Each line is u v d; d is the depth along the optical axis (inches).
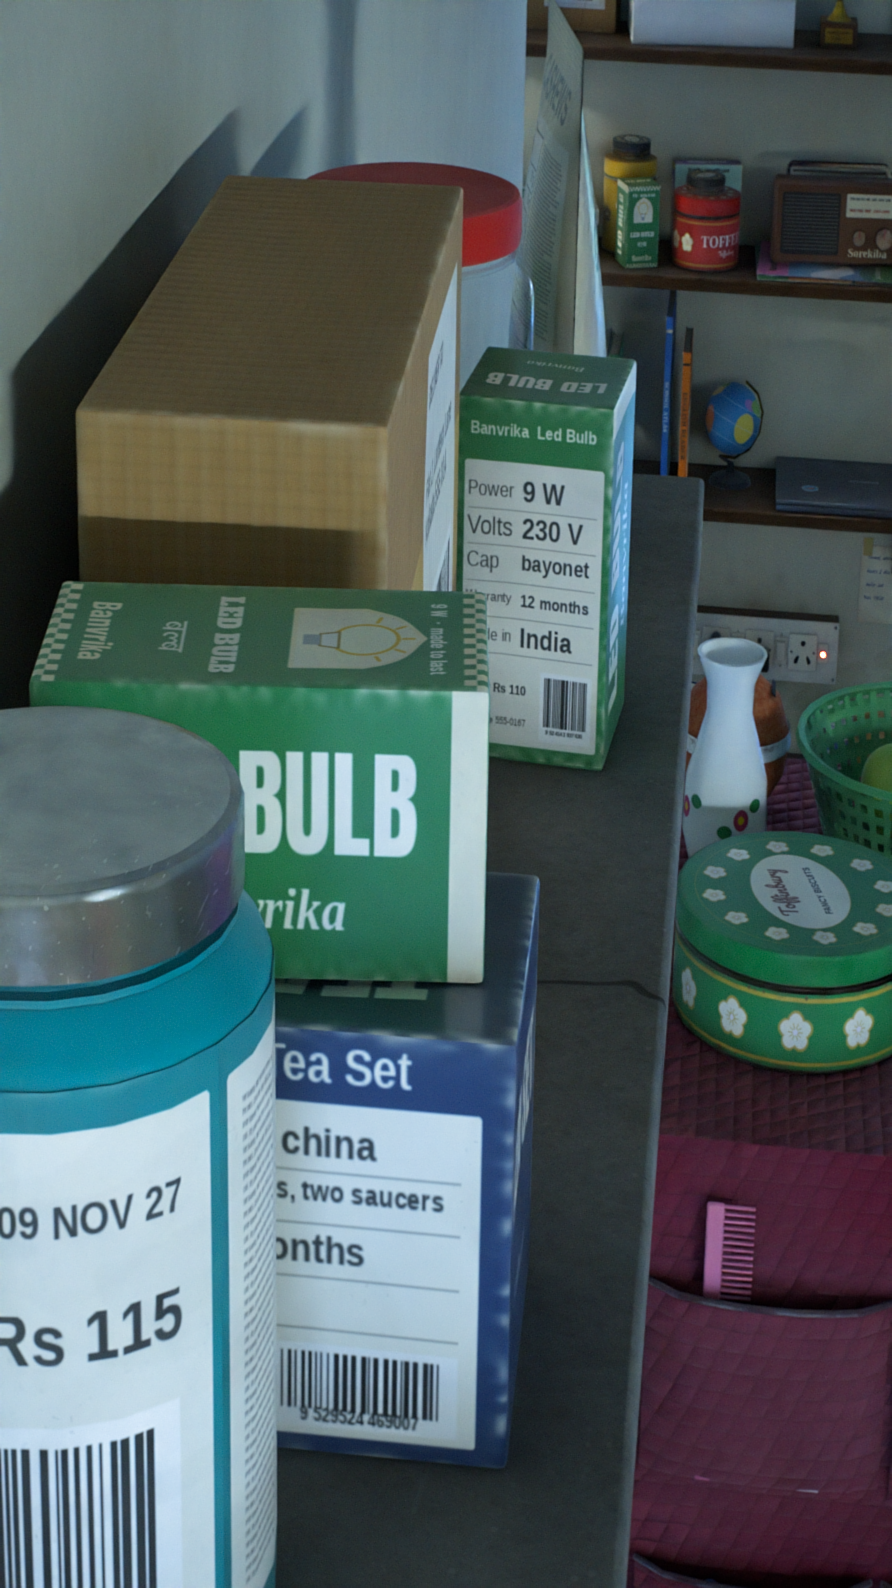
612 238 190.73
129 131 35.97
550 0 49.64
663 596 47.65
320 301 33.39
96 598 27.55
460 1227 26.28
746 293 185.88
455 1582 25.60
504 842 39.14
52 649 26.36
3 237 30.09
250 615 27.32
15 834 21.88
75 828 22.00
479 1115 25.90
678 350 197.04
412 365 31.78
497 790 40.65
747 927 78.16
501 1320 26.51
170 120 38.48
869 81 189.85
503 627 41.01
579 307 46.58
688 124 192.30
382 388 30.33
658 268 187.84
